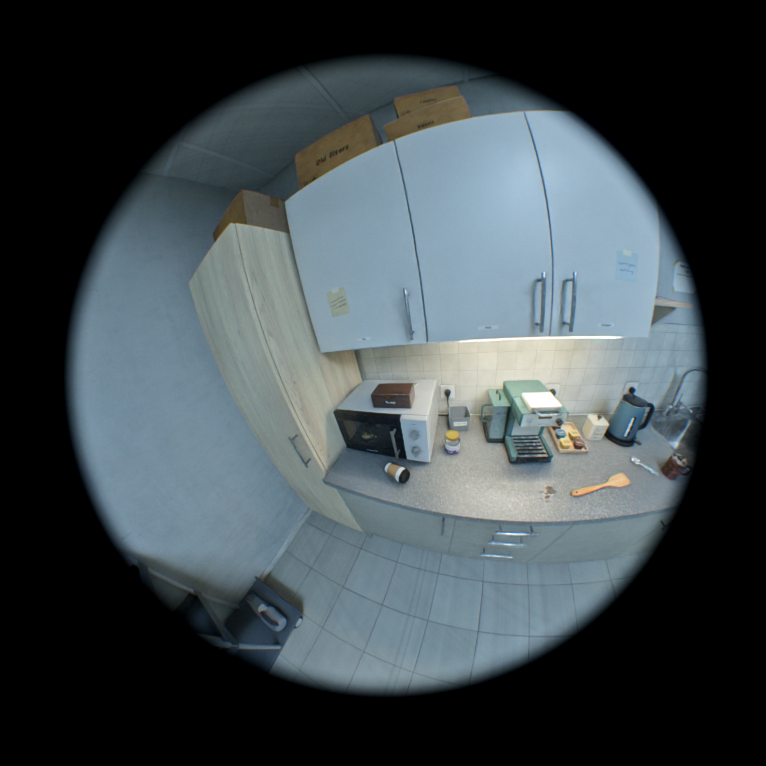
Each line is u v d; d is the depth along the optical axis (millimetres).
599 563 464
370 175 401
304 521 1277
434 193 379
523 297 421
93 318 244
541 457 572
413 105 280
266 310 546
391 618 602
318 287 644
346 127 355
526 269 386
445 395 970
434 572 829
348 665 353
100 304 262
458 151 296
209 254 464
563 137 166
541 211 300
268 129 395
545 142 196
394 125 332
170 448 544
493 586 650
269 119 345
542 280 353
